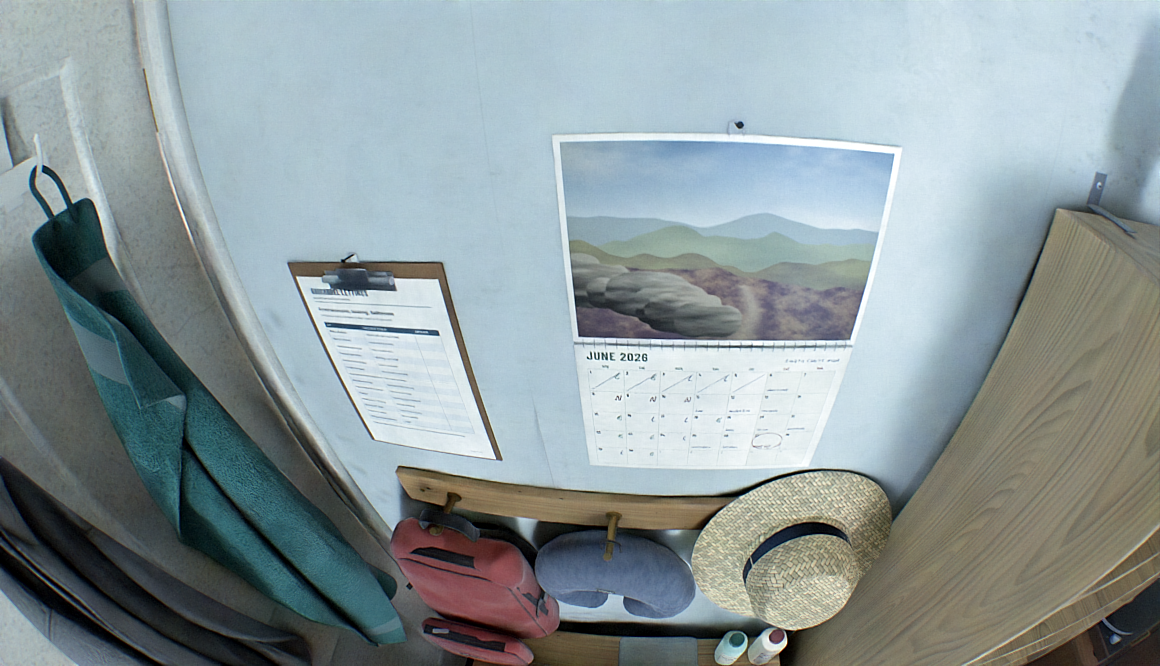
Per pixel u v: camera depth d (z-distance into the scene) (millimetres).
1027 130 297
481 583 566
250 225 430
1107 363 230
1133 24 205
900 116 315
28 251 188
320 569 511
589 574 565
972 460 415
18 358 169
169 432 323
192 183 384
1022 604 259
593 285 423
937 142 321
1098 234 252
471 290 446
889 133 324
